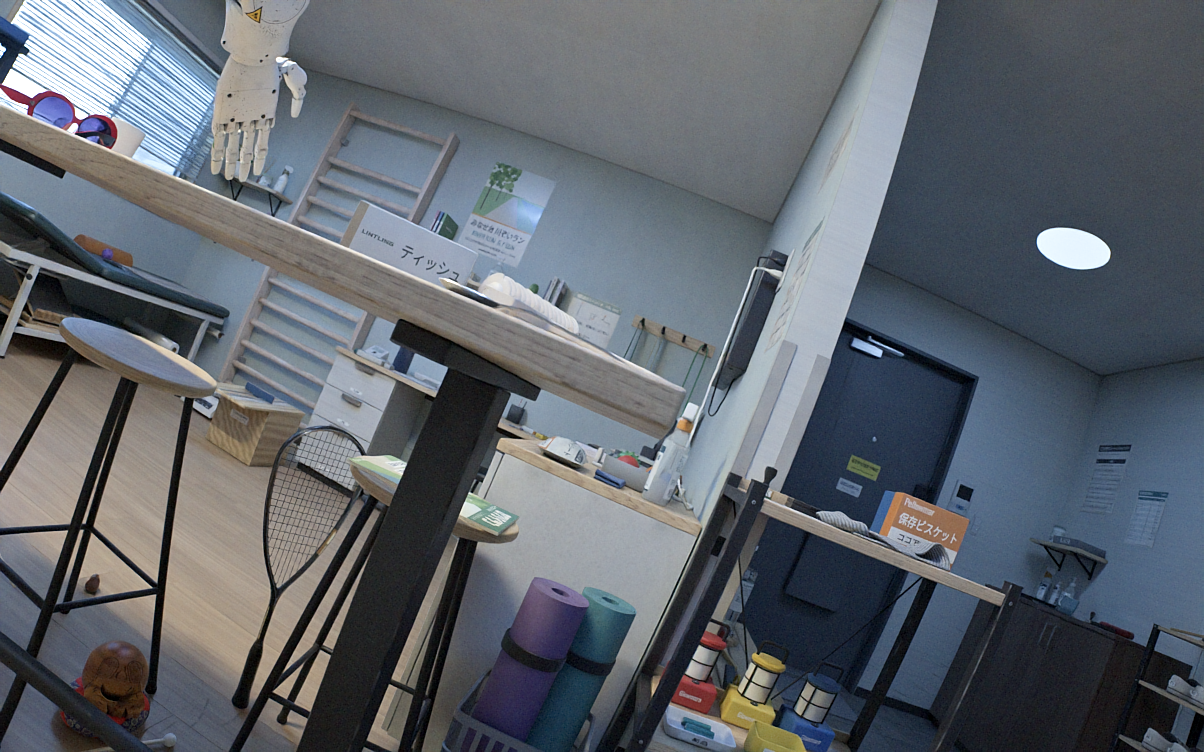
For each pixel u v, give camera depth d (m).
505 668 1.023
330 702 0.621
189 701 1.104
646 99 2.983
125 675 0.916
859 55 1.893
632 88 2.933
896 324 3.623
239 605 1.619
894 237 3.199
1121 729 1.961
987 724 2.640
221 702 1.160
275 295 4.038
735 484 1.197
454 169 4.033
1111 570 2.703
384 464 1.120
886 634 3.366
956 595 3.352
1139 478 2.761
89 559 1.381
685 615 1.196
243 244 0.467
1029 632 2.679
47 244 2.613
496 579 1.290
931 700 3.269
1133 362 3.036
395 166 4.081
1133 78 1.445
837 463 3.658
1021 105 1.798
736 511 1.216
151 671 1.058
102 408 2.520
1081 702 2.133
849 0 1.765
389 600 0.632
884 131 1.296
